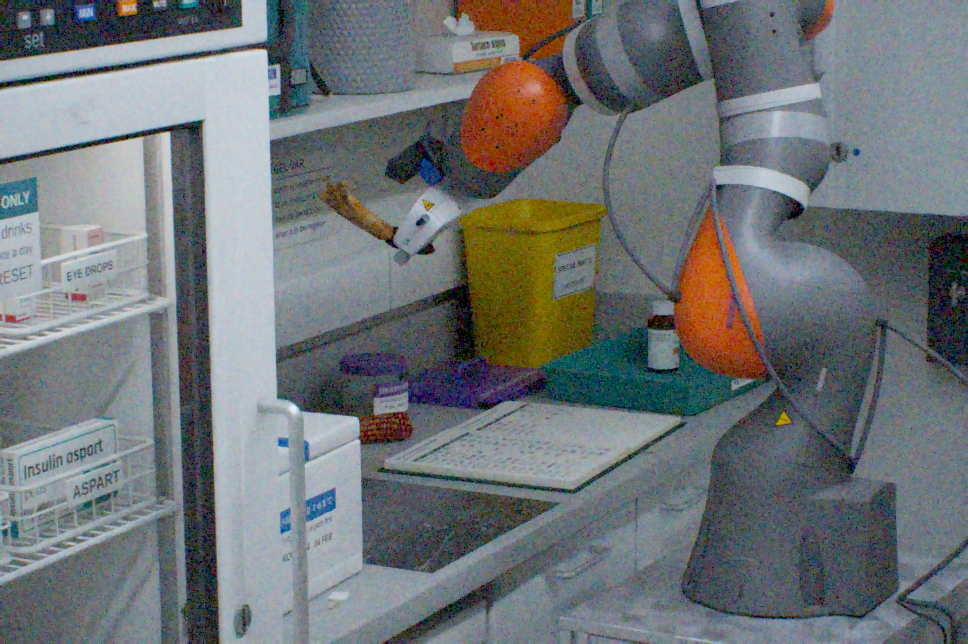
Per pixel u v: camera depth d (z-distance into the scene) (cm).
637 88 324.3
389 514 336.4
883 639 298.1
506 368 416.2
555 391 400.5
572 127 436.5
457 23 399.9
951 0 371.0
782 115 308.9
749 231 305.8
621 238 317.8
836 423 306.8
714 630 302.0
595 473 354.2
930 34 373.5
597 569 354.3
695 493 383.6
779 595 306.2
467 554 318.4
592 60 324.8
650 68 322.4
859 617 306.3
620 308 436.1
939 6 372.1
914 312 413.5
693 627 303.2
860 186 382.9
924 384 415.0
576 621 306.6
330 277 390.1
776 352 303.7
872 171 381.6
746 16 308.8
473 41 395.7
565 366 407.0
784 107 309.1
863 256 415.9
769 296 302.4
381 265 403.7
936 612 314.0
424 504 341.1
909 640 306.0
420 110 419.7
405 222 339.6
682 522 380.1
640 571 325.7
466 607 321.3
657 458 364.6
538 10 416.1
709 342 304.8
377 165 408.8
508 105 330.9
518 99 330.4
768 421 309.0
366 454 368.5
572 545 346.3
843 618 306.0
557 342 422.6
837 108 382.5
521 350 421.1
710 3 311.2
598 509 346.9
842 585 306.8
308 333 385.8
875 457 421.4
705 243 307.5
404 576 309.5
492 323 422.9
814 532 307.2
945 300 401.1
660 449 369.7
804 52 383.2
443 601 309.0
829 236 418.0
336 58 371.9
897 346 416.0
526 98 330.3
